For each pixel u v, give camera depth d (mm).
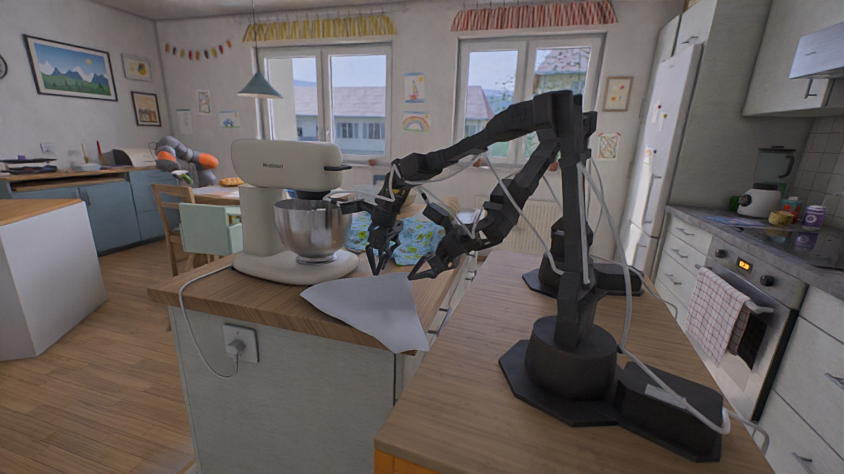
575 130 490
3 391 1752
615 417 492
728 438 474
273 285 882
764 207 1891
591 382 514
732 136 2076
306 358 786
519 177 736
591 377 511
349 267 950
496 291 909
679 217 2048
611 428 485
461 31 3315
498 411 508
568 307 508
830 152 1824
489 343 677
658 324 769
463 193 3706
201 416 950
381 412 764
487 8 3138
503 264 1107
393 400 748
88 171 3382
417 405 515
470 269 1706
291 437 868
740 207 1989
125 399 1726
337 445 829
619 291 911
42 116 3359
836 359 1035
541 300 866
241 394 880
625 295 905
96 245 3500
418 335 676
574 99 515
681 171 2193
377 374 740
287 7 3653
